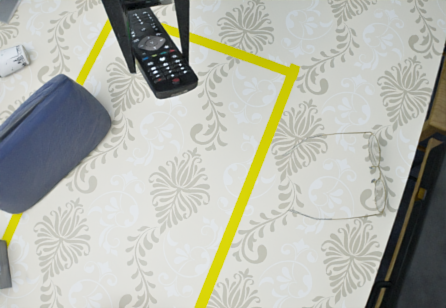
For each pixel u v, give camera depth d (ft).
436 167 3.576
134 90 2.597
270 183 2.474
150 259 2.405
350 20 2.661
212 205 2.457
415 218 3.626
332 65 2.604
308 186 2.467
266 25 2.662
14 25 2.704
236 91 2.583
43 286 2.384
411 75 2.584
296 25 2.659
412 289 3.330
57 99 2.083
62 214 2.462
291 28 2.656
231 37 2.651
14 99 2.604
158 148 2.525
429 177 3.658
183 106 2.571
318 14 2.672
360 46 2.626
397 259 3.671
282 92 2.576
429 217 3.437
